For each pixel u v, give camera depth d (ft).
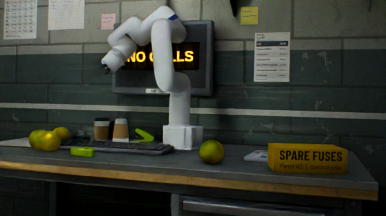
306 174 3.329
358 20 5.162
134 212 6.103
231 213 3.333
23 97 6.705
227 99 5.676
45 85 6.575
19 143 4.997
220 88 5.706
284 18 5.441
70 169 3.770
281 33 5.450
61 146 4.591
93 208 6.312
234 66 5.646
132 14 6.111
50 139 4.323
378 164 5.094
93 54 6.310
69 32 6.440
